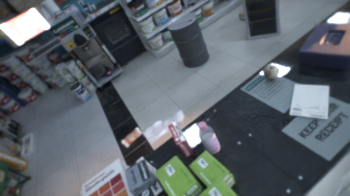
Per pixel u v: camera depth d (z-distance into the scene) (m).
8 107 4.503
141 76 3.739
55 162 2.911
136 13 3.465
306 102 0.972
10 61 4.199
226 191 0.644
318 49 1.066
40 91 4.751
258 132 0.965
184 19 3.046
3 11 3.816
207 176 0.778
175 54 3.860
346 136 0.814
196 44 3.053
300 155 0.825
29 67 4.709
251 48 3.142
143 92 3.353
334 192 1.309
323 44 1.098
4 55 4.601
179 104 2.833
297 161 0.813
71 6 3.588
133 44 4.146
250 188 0.806
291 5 3.607
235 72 2.882
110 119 3.160
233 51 3.257
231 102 1.159
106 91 3.815
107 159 2.590
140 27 3.690
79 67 3.922
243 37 3.438
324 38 1.121
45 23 3.039
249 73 2.765
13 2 3.447
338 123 0.860
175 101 2.907
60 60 3.892
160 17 3.676
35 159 3.129
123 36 4.123
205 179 0.773
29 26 2.942
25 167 3.028
